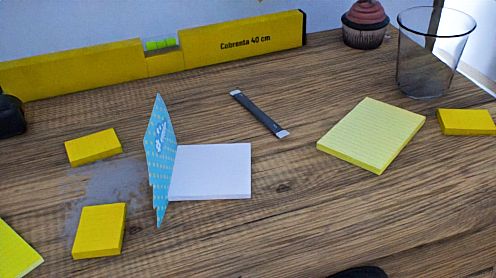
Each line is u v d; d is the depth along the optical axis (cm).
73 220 39.6
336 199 40.6
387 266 44.3
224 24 59.6
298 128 49.2
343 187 41.8
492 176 42.2
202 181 42.3
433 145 46.1
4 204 41.6
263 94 54.8
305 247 36.5
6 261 35.9
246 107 52.1
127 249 37.0
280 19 60.7
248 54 62.1
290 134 48.4
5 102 48.8
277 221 38.8
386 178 42.5
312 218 38.9
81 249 36.0
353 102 52.8
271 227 38.3
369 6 60.2
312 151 46.0
